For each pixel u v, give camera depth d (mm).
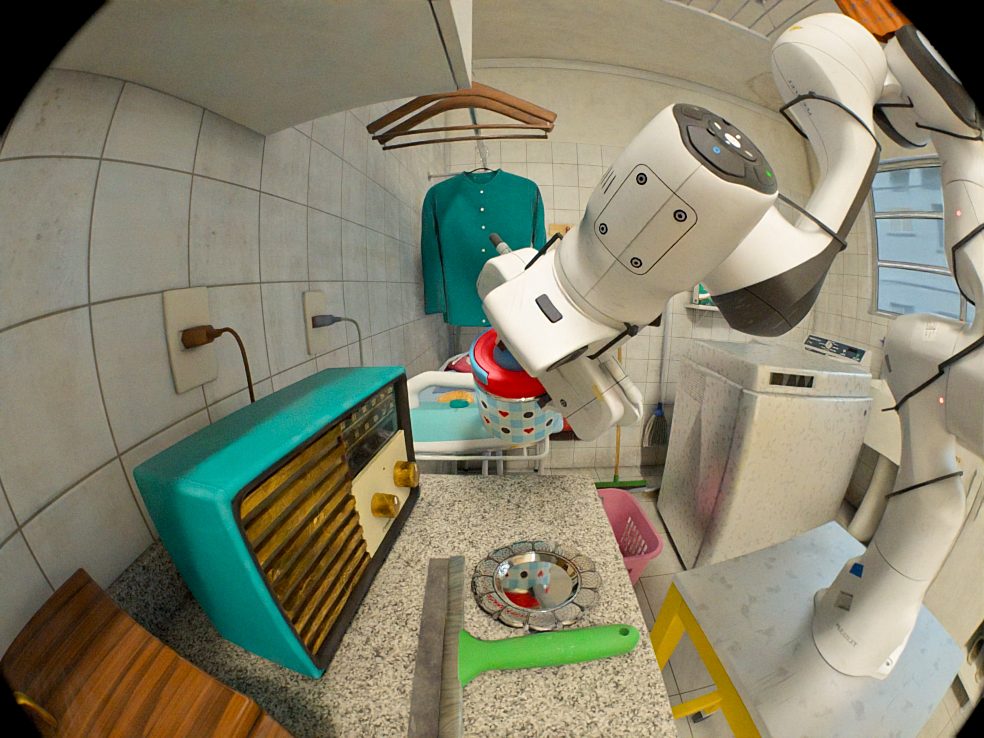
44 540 89
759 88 1175
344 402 283
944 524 111
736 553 1109
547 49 1335
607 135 1652
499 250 318
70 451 140
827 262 168
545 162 1739
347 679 210
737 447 1021
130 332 216
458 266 1320
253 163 356
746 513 1052
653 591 1262
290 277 520
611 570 337
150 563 208
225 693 78
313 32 166
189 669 81
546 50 1347
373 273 901
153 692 59
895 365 196
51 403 119
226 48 132
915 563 135
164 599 212
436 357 1761
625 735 162
